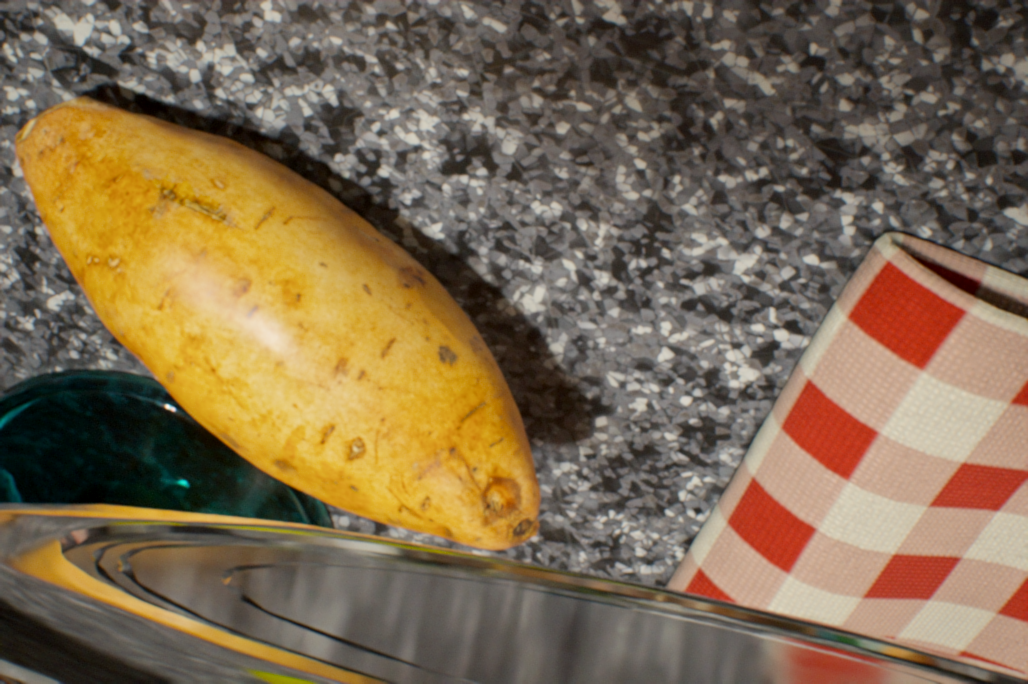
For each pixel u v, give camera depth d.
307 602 0.054
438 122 0.374
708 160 0.364
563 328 0.402
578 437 0.423
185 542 0.062
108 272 0.364
